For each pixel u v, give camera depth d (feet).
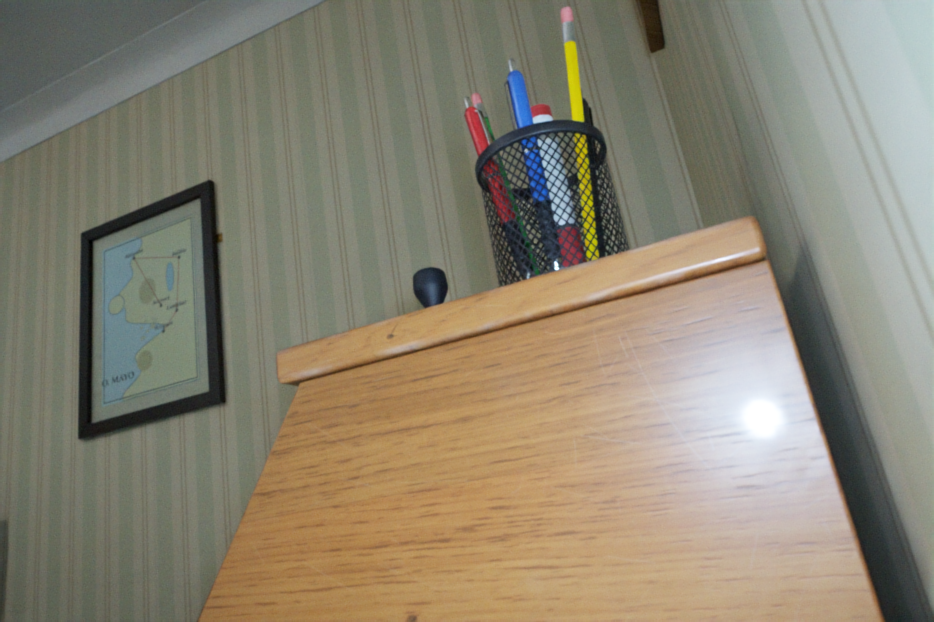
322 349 1.126
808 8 0.606
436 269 1.483
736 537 0.834
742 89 1.111
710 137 1.938
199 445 5.210
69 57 6.234
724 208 2.139
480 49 4.933
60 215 6.540
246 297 5.340
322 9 5.686
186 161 5.970
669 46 2.613
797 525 0.810
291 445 1.134
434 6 5.197
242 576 1.117
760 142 1.077
